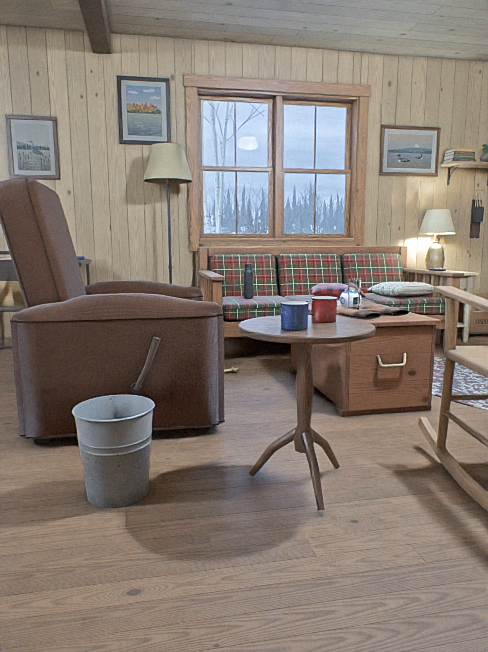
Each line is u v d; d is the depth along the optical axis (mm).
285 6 3324
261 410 2467
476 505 1566
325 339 1388
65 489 1676
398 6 3328
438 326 3684
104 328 1970
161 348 2026
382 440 2086
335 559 1300
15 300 2971
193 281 4162
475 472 1792
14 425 2271
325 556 1313
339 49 4062
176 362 2047
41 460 1901
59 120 3768
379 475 1771
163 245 4067
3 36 3607
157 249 4063
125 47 3774
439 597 1160
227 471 1806
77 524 1466
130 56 3791
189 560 1297
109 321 1969
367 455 1939
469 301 1567
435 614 1106
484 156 4320
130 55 3790
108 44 3572
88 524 1466
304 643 1027
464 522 1471
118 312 1974
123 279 4050
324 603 1141
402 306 3601
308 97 4127
